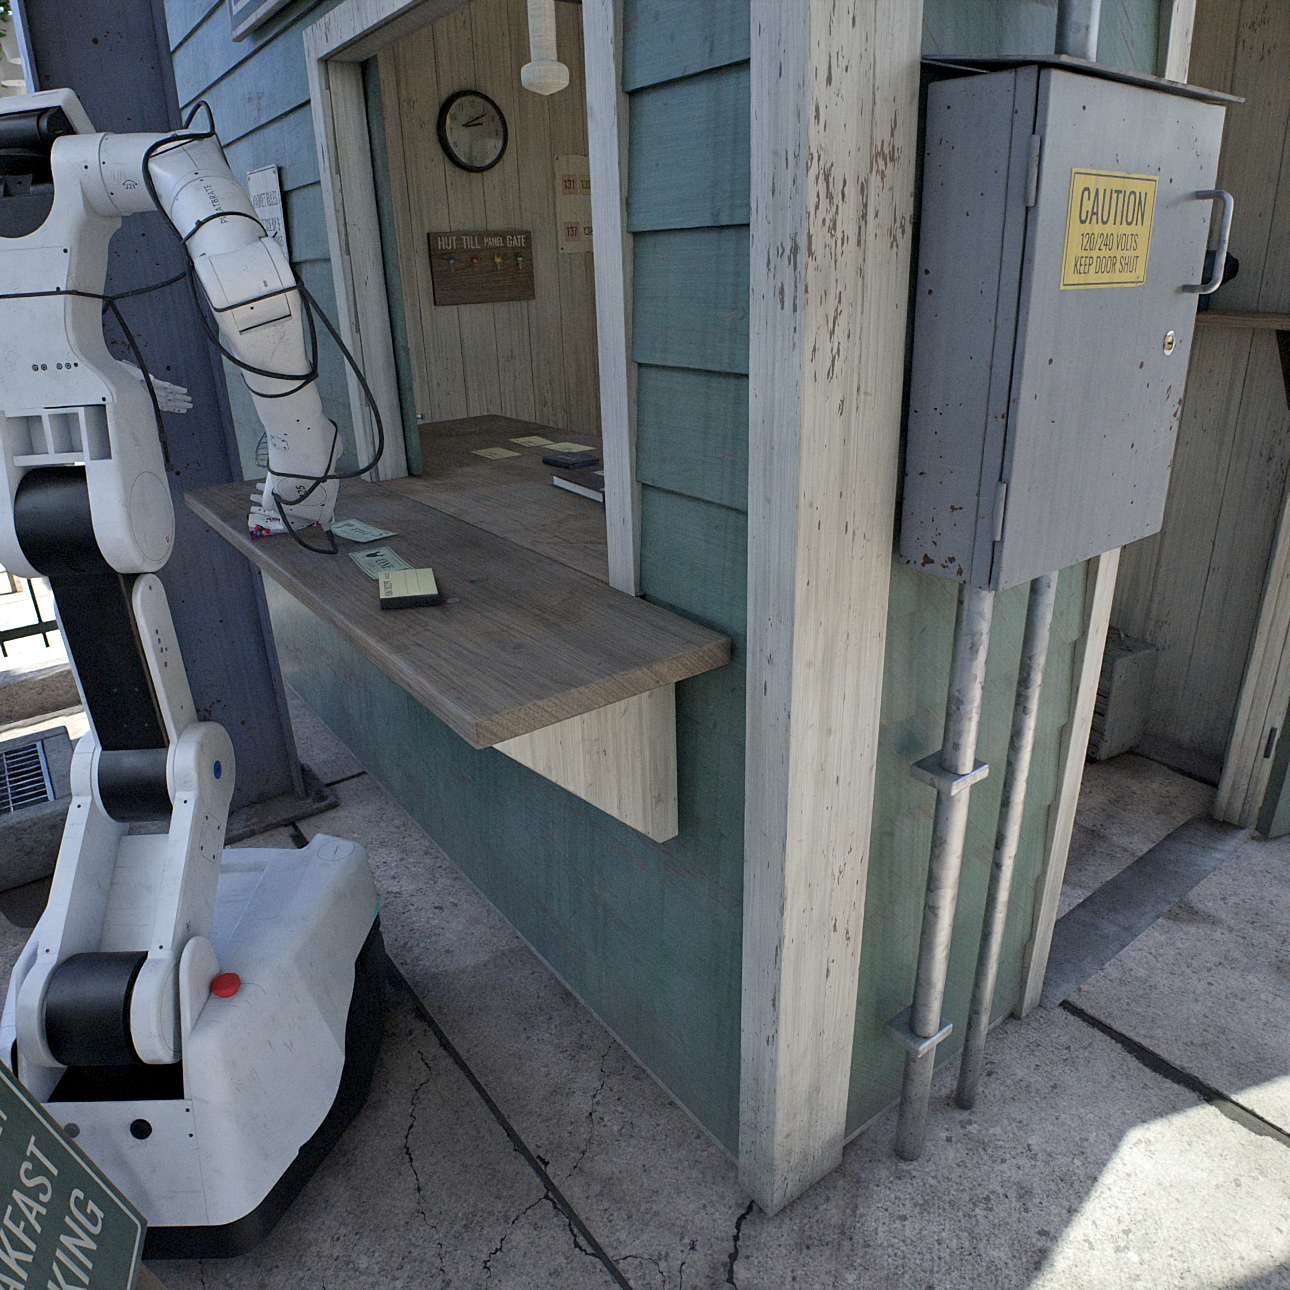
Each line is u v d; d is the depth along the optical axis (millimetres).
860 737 1133
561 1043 1710
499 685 995
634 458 1173
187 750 1392
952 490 987
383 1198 1419
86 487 1212
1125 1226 1326
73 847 1340
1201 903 1999
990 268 884
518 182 3250
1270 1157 1413
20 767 2415
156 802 1390
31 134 1116
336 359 1990
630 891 1493
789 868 1126
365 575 1367
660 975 1487
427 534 1564
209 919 1397
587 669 1027
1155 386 1052
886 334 953
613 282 1102
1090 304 923
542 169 3288
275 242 996
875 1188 1411
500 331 3381
